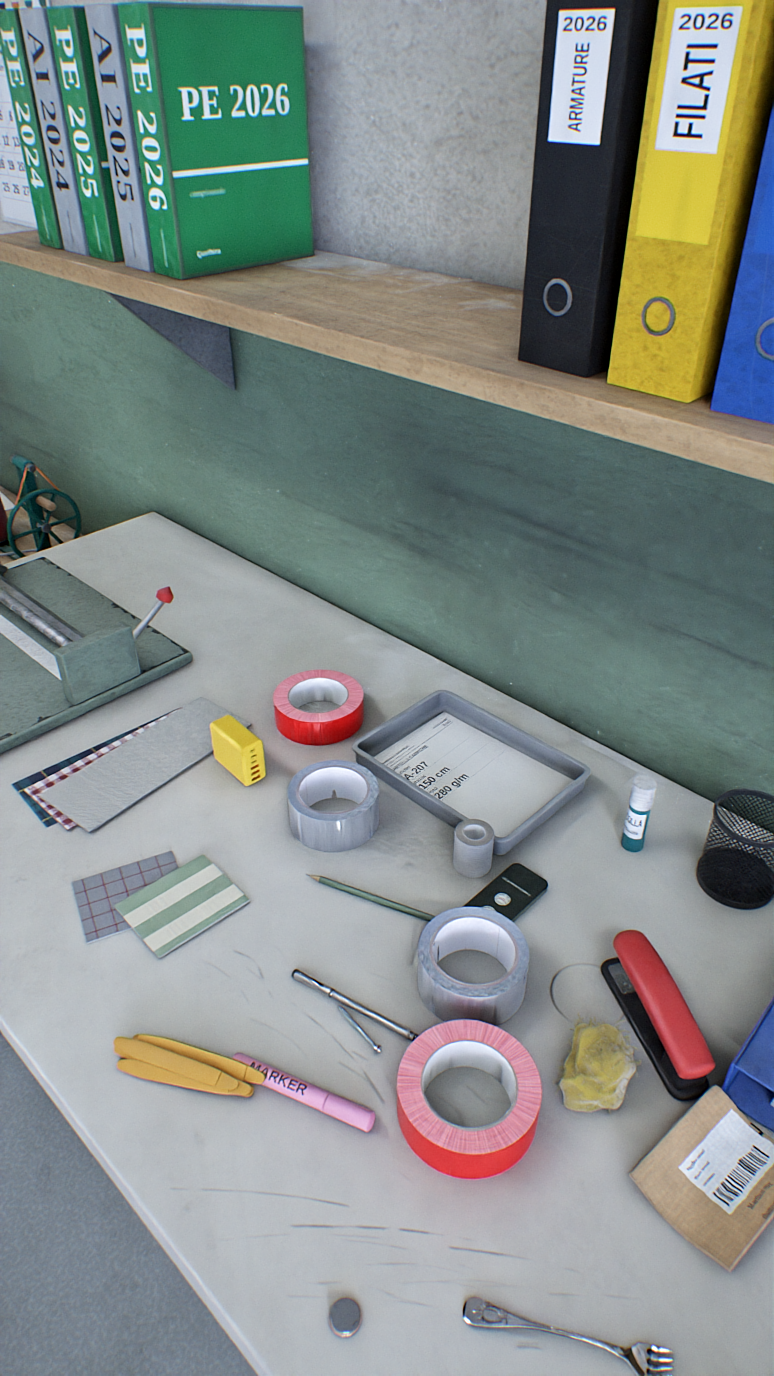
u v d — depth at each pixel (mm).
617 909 948
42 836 1038
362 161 1061
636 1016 835
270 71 988
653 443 652
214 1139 750
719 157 578
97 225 1087
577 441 1012
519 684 1244
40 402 1930
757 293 596
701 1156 731
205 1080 776
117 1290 1461
